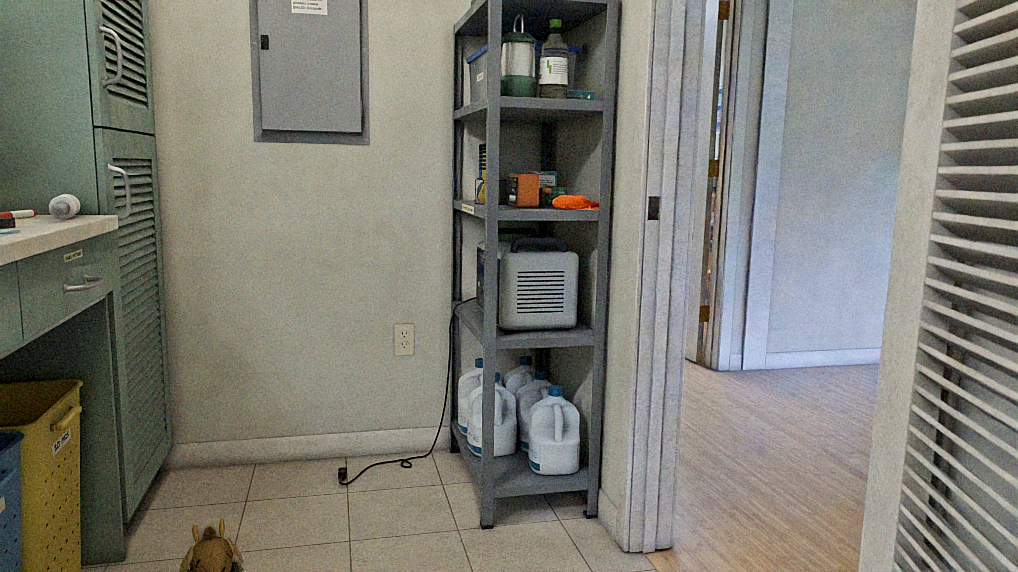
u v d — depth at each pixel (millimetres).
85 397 1791
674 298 1872
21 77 1677
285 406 2506
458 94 2455
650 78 1767
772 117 3596
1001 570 863
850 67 3676
